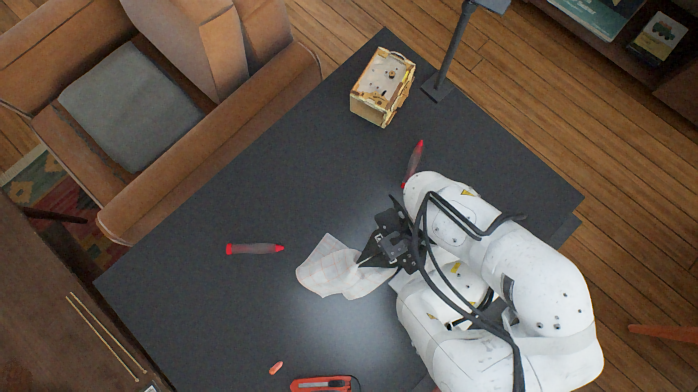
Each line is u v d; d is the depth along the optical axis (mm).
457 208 506
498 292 457
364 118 1012
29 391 1134
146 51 1421
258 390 858
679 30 1676
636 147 1776
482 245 472
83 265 1517
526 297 411
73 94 1286
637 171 1748
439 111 1014
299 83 1238
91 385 1135
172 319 897
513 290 423
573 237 1681
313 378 852
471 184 965
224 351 878
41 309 1189
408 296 607
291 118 1015
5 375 1145
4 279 1212
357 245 932
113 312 1472
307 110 1020
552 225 938
